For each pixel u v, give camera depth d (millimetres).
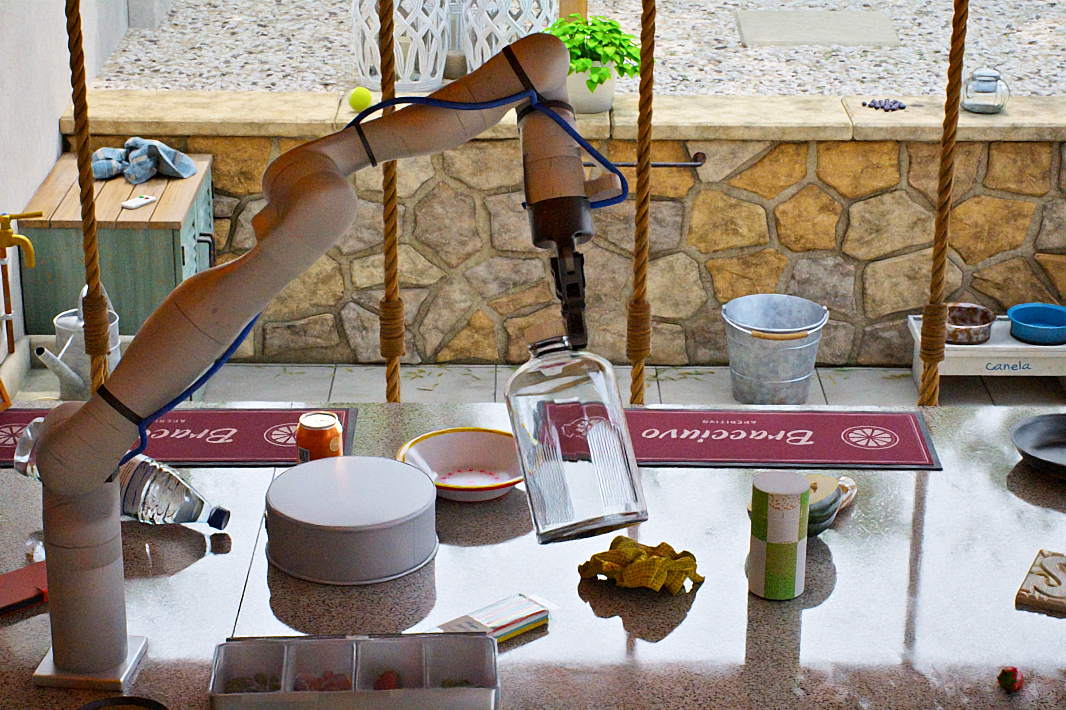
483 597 2939
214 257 5767
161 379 2582
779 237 6059
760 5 7268
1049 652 2818
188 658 2783
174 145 5960
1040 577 2980
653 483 3279
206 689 2713
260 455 3351
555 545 3085
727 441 3414
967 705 2693
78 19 3542
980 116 5981
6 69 5319
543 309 6133
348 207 2545
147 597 2934
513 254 6080
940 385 6084
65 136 5955
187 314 2563
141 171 5677
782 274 6103
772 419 3496
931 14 7175
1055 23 7078
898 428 3467
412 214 6037
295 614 2892
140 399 2588
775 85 6389
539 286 6104
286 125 5910
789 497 2881
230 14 7109
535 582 2981
